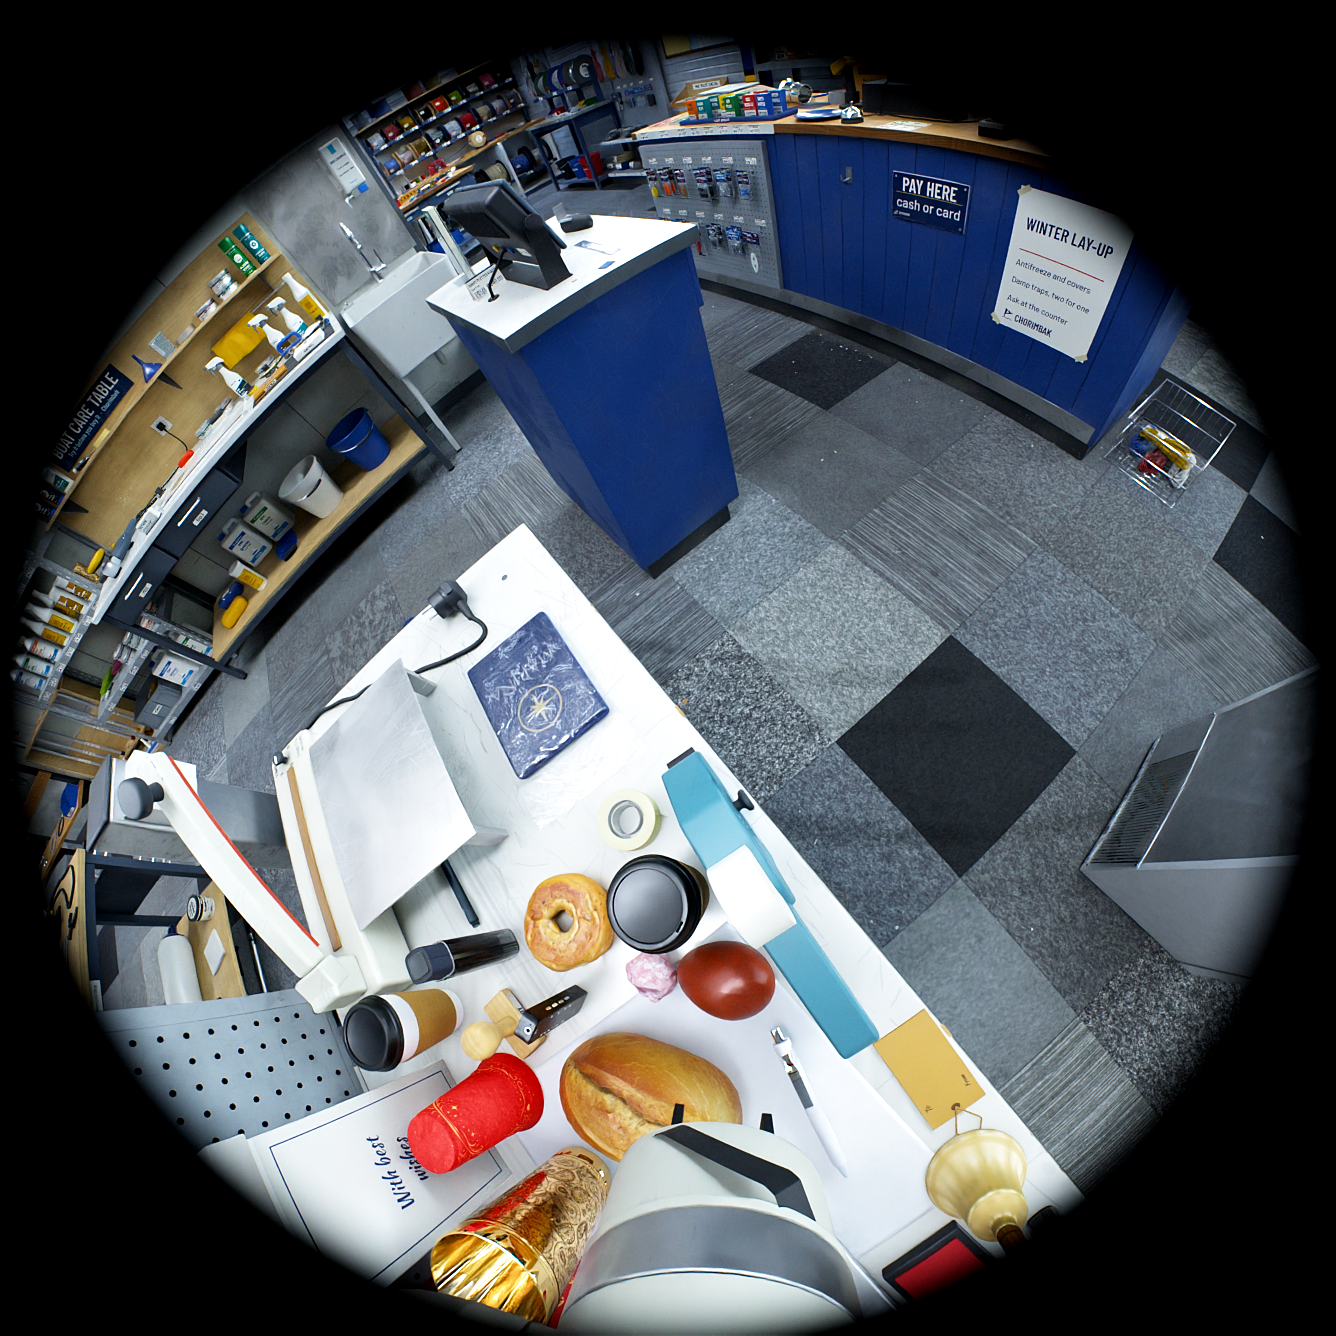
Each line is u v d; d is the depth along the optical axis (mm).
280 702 2038
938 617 1273
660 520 1388
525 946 390
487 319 806
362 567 2195
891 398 1616
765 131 1165
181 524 1505
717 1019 327
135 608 1553
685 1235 72
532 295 791
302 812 444
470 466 2214
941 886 1034
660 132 1459
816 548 1469
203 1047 268
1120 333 869
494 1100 295
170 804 299
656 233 768
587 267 777
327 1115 238
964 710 1165
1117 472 1239
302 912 1552
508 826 438
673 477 1285
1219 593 1003
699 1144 113
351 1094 357
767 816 376
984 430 1448
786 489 1588
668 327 914
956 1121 247
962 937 976
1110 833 894
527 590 539
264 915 316
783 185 1351
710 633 1467
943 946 982
